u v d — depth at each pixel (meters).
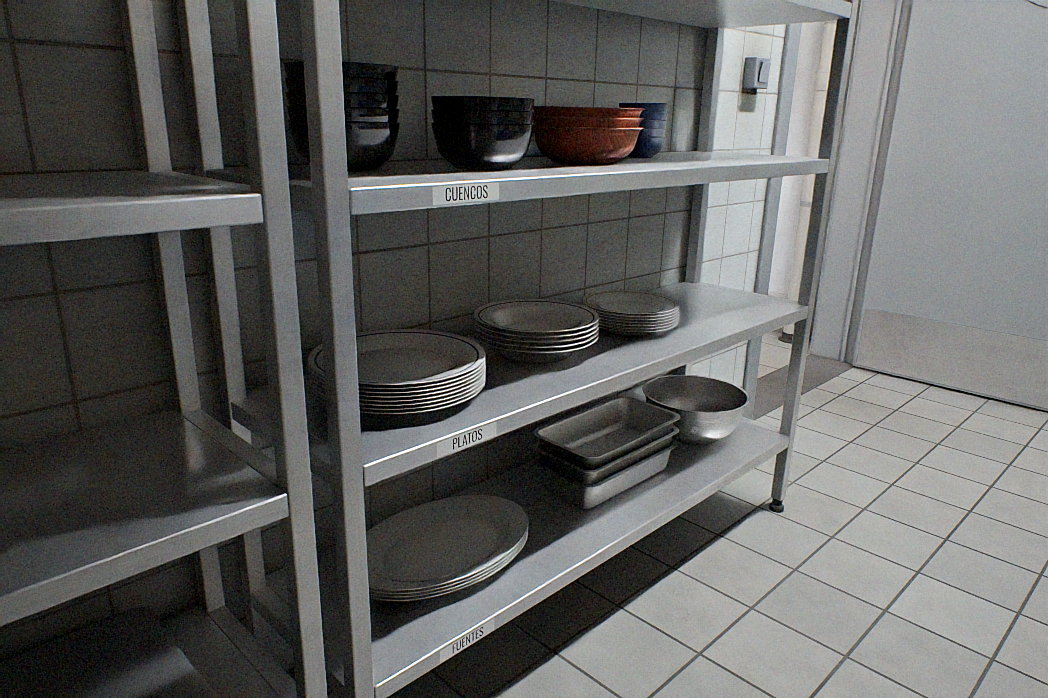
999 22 2.488
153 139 0.950
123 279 0.996
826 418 2.544
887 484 2.091
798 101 3.261
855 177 2.957
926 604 1.575
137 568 0.741
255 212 0.742
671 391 1.936
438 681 1.331
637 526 1.434
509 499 1.524
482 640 1.437
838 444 2.342
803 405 2.655
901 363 2.935
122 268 0.992
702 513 1.916
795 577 1.657
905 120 2.745
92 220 0.640
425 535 1.340
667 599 1.571
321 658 0.939
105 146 0.945
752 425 1.919
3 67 0.852
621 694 1.311
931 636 1.477
